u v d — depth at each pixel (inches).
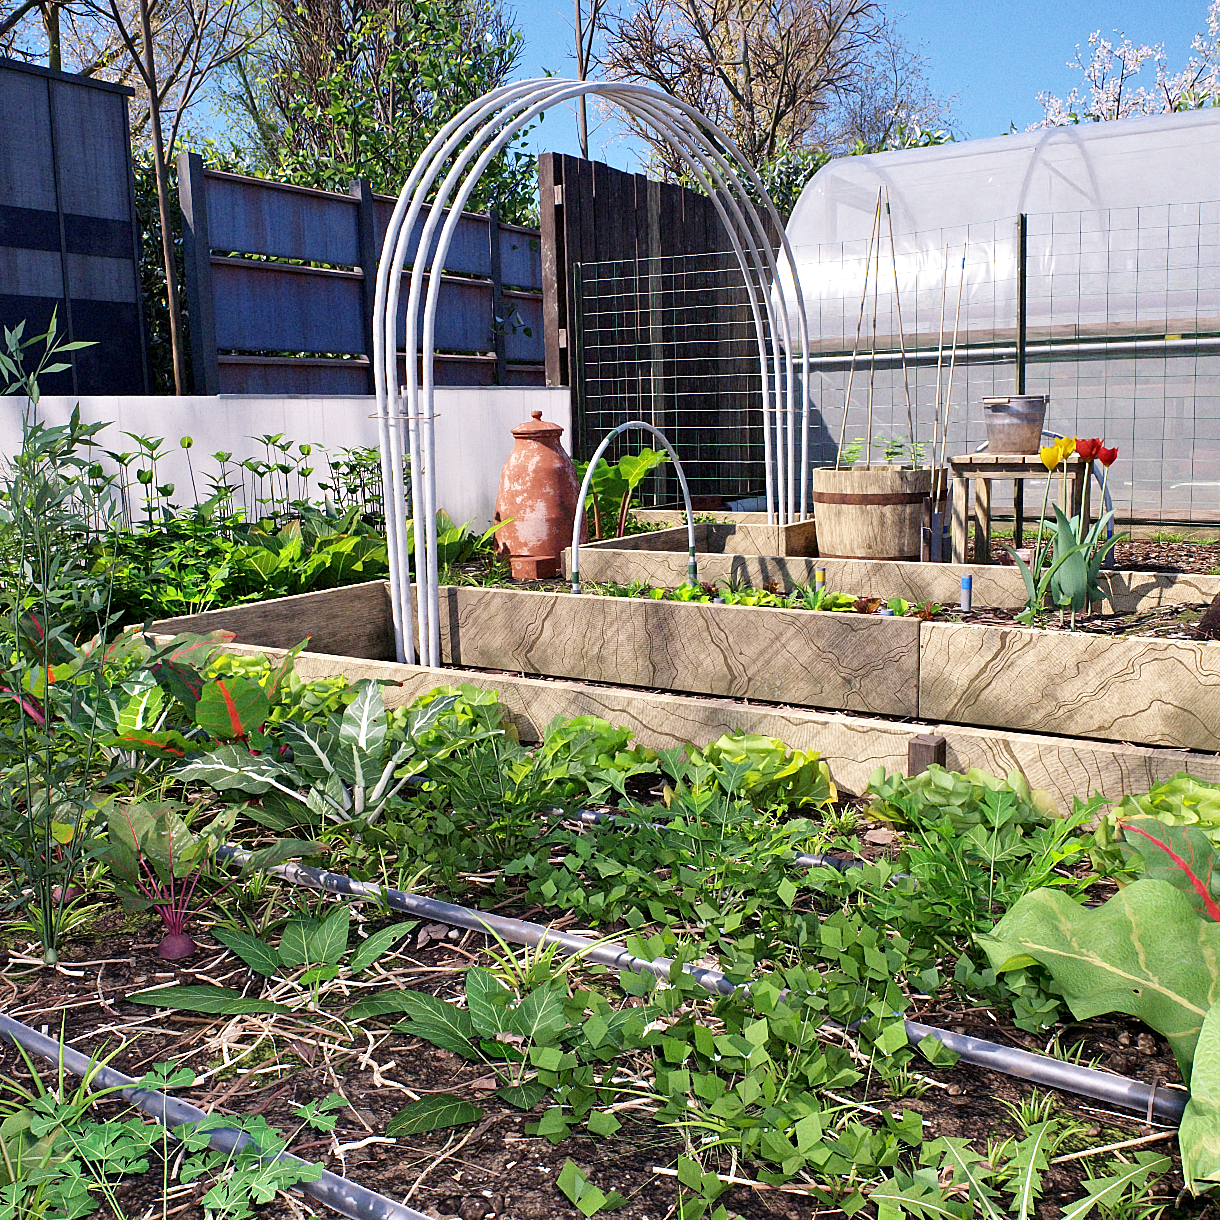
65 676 67.07
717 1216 27.08
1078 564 99.13
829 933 36.34
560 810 58.06
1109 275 301.91
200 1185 29.79
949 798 51.59
